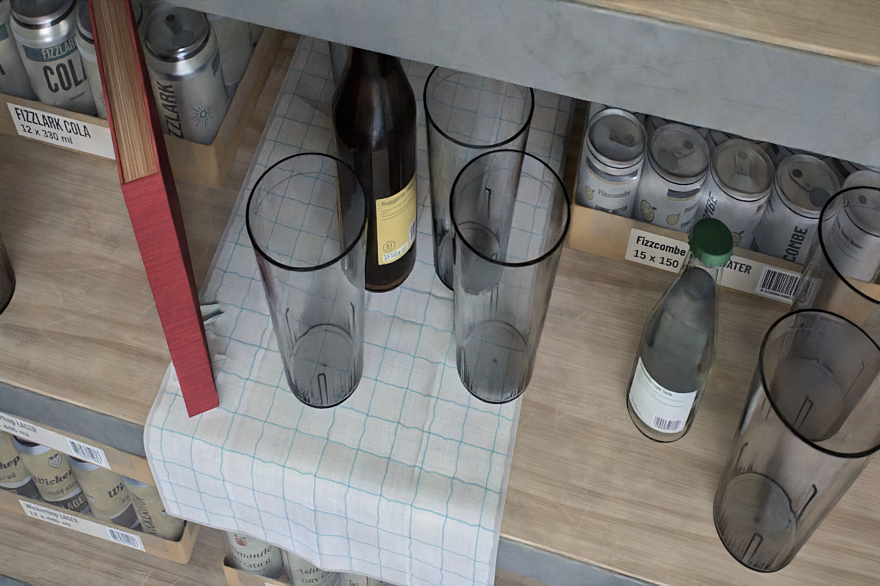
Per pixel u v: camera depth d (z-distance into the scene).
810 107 0.357
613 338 0.745
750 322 0.755
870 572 0.644
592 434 0.699
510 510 0.665
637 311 0.759
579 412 0.708
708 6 0.354
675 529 0.659
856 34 0.347
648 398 0.665
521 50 0.377
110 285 0.766
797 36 0.346
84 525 1.043
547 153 0.851
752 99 0.362
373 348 0.736
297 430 0.696
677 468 0.684
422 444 0.691
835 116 0.357
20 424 0.926
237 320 0.748
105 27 0.616
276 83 0.897
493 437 0.695
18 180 0.826
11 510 1.073
